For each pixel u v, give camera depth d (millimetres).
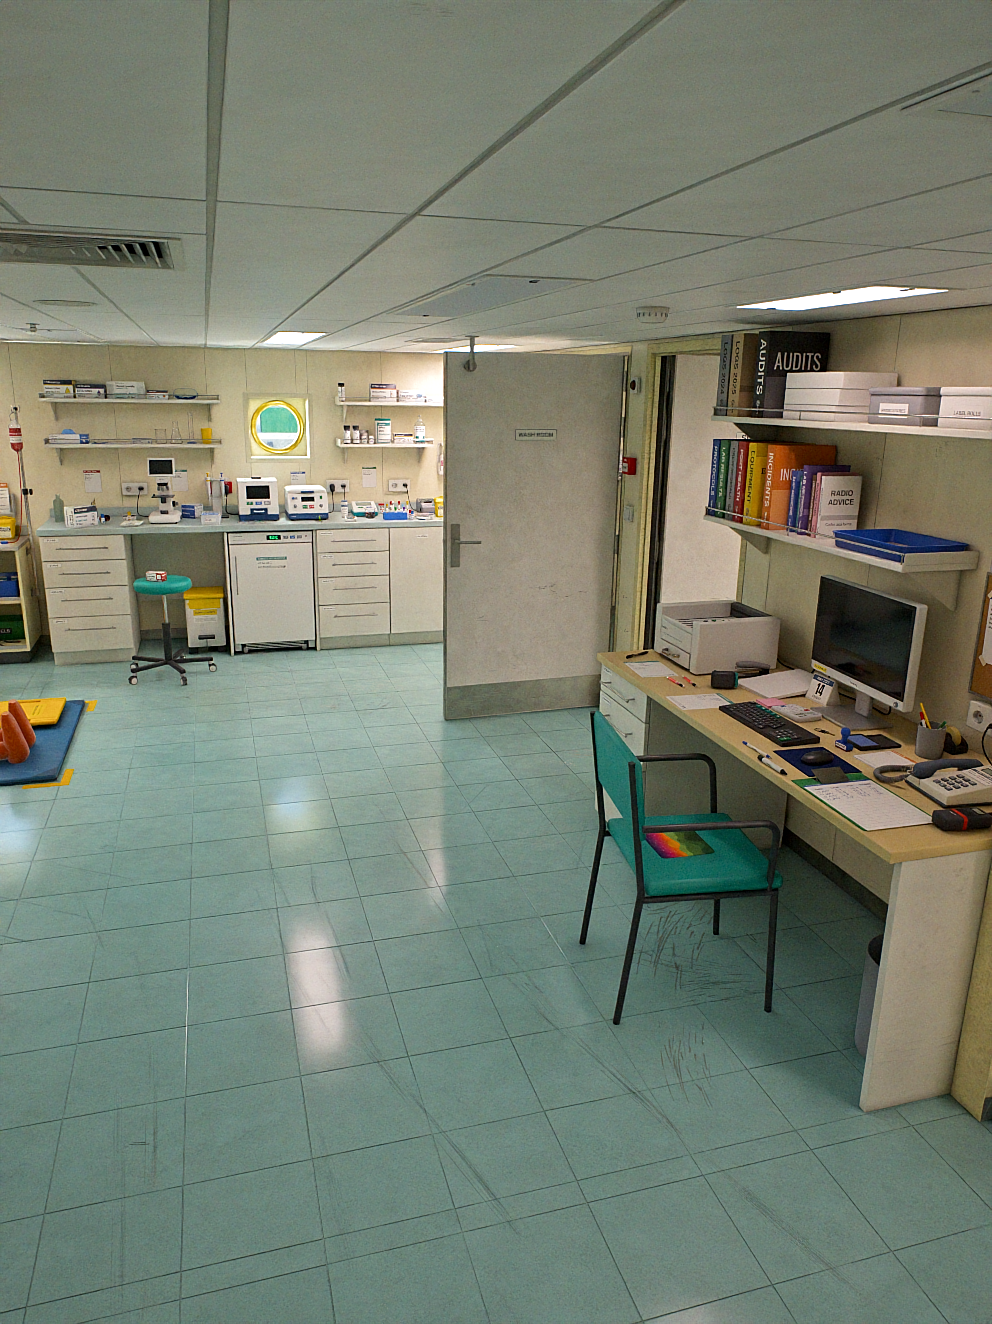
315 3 661
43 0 662
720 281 2258
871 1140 2345
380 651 6641
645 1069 2578
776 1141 2337
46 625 6635
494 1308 1901
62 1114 2388
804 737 2901
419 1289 1938
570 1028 2740
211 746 4841
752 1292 1943
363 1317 1878
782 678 3483
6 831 3889
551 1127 2373
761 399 3398
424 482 7118
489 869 3642
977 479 2790
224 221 1541
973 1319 1893
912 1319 1892
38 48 757
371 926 3243
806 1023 2778
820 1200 2168
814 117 911
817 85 817
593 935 3211
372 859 3705
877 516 3220
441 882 3541
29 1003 2813
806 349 3376
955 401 2580
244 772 4521
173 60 780
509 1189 2185
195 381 6485
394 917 3301
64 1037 2669
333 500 6963
